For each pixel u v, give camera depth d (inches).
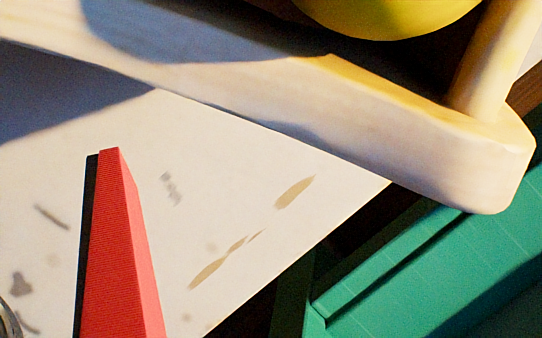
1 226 14.93
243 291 14.96
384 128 9.79
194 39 9.75
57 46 9.71
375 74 10.06
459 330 37.12
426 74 10.54
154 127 14.37
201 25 9.72
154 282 6.78
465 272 36.50
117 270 6.37
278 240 14.71
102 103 14.32
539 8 9.62
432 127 9.68
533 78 43.46
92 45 9.74
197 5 10.03
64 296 15.17
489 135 9.72
